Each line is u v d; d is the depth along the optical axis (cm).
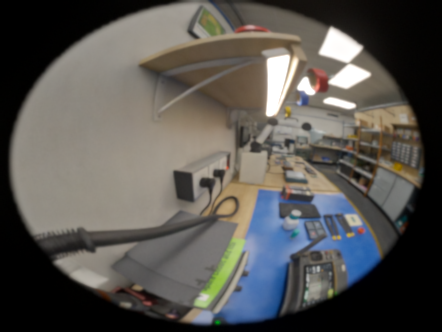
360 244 14.3
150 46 11.8
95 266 6.5
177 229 13.7
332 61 71.4
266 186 81.4
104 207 14.0
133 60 11.5
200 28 17.7
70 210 8.2
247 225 43.2
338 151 408.4
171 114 26.5
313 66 115.5
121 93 13.6
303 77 176.4
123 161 17.7
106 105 12.2
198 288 9.0
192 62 15.4
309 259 16.4
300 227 37.4
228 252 19.1
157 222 25.9
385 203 64.4
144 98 18.3
